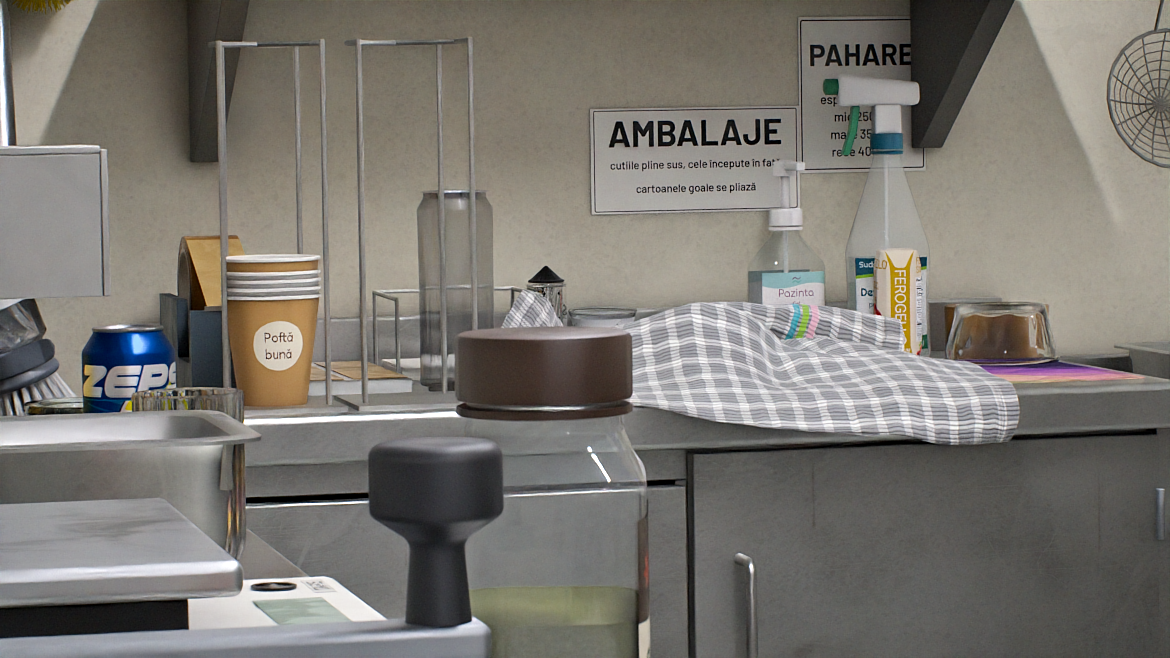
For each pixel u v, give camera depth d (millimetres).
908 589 2891
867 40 3298
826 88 3196
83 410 2267
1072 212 3362
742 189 3276
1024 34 3339
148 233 3140
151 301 3144
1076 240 3365
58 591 1339
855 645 2882
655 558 2834
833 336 3074
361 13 3177
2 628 1355
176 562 1355
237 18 2944
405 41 2859
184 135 3143
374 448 846
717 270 3276
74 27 3112
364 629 842
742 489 2849
